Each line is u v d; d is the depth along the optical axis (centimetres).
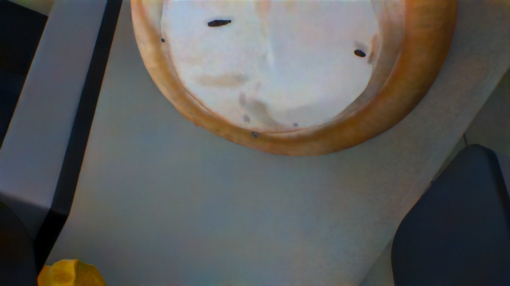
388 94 12.6
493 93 89.6
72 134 7.7
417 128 17.4
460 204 10.9
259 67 11.8
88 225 19.3
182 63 12.1
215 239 19.5
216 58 11.9
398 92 12.6
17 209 7.0
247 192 18.6
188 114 13.5
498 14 15.7
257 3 11.4
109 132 17.5
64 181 7.3
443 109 17.1
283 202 18.8
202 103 12.3
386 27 12.2
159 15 12.9
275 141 13.3
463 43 16.1
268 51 11.7
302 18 11.4
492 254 9.9
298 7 11.3
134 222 19.2
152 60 13.2
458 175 11.2
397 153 17.8
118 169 18.2
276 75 11.8
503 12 15.7
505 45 16.1
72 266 18.5
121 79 16.7
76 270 18.5
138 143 17.7
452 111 17.1
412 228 11.9
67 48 8.6
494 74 16.6
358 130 13.0
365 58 11.5
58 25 8.8
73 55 8.5
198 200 18.7
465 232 10.6
